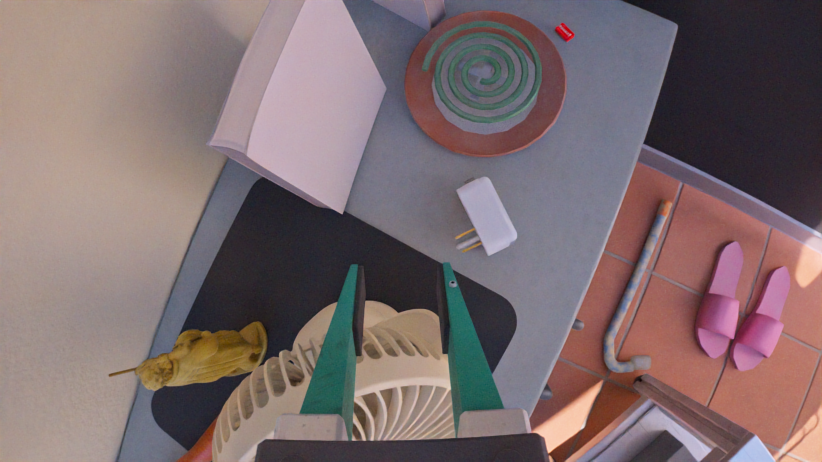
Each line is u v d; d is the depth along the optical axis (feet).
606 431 2.726
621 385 3.122
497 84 1.391
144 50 1.019
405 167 1.425
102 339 1.260
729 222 3.112
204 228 1.511
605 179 1.327
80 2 0.785
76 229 1.034
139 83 1.053
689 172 2.971
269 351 1.414
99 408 1.329
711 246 3.118
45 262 0.965
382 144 1.445
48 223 0.939
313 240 1.432
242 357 1.263
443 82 1.418
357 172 1.447
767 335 2.768
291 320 1.414
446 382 0.755
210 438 1.327
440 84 1.333
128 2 0.902
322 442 0.306
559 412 3.162
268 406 0.652
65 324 1.091
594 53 1.374
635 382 3.034
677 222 3.180
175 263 1.498
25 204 0.856
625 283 3.195
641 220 3.226
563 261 1.320
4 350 0.907
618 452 2.615
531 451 0.299
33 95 0.777
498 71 1.307
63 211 0.973
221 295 1.461
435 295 1.355
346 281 0.555
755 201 2.823
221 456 0.667
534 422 3.181
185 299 1.494
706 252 3.119
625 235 3.233
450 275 0.565
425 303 1.357
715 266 3.067
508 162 1.378
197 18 1.137
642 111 1.331
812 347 2.888
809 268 2.955
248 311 1.440
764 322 2.802
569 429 3.135
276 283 1.435
